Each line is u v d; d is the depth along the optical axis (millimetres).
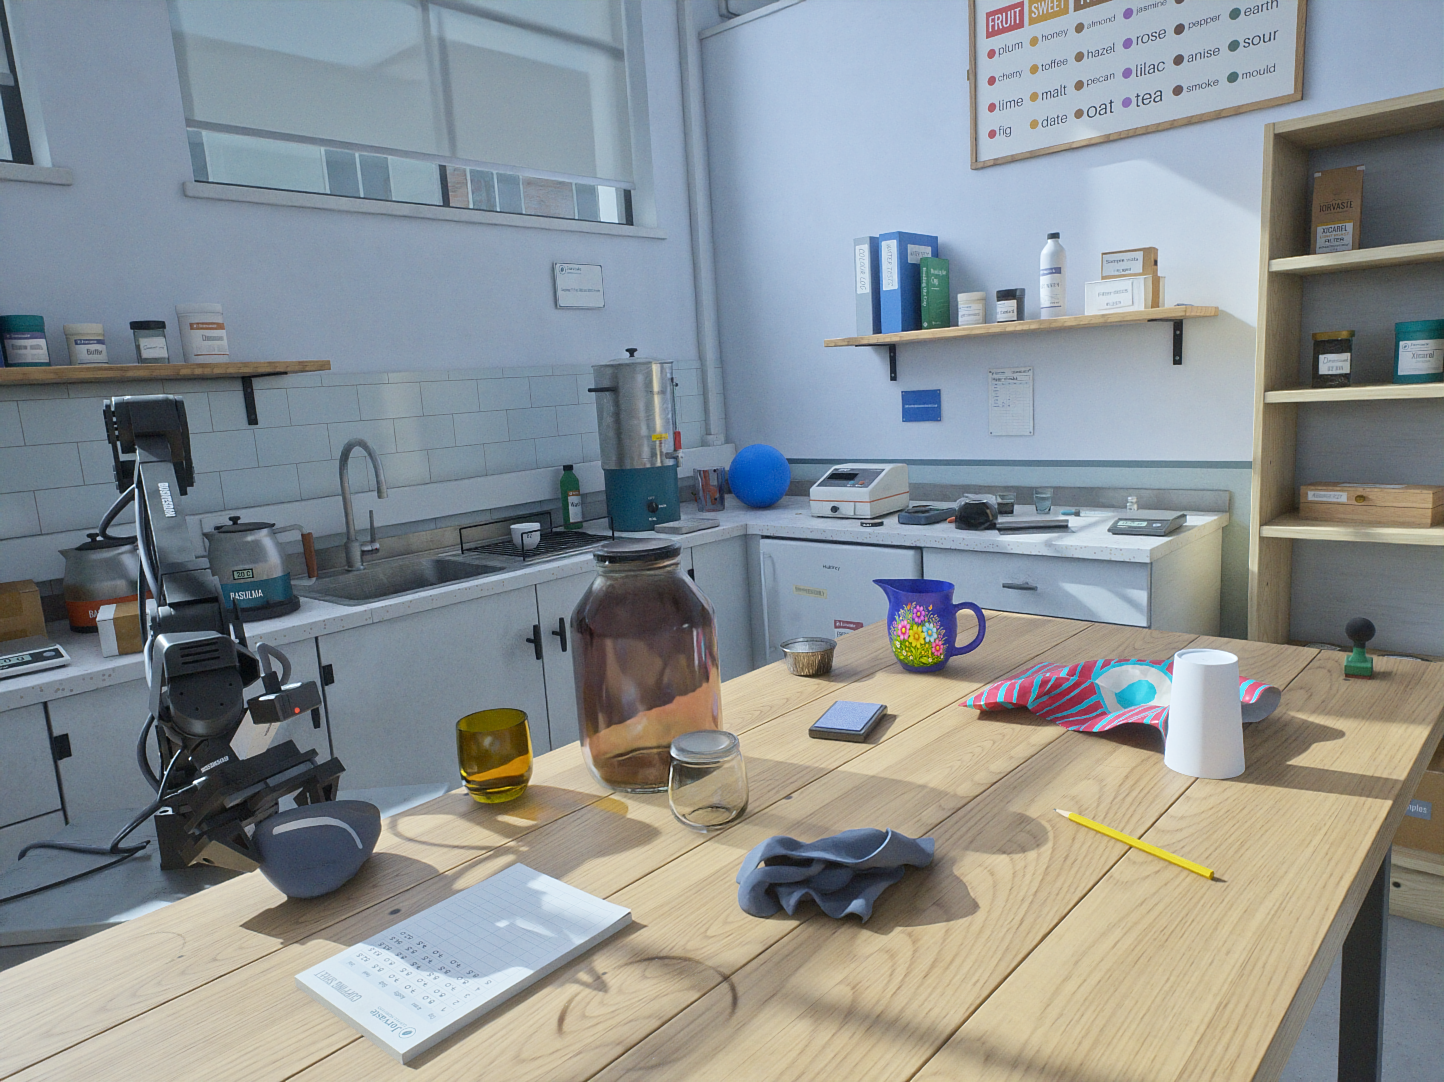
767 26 3518
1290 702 1218
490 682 2494
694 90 3663
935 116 3155
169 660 858
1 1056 698
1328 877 817
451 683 2410
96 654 1944
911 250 3075
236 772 885
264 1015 722
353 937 818
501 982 727
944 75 3113
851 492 3063
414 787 1315
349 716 2219
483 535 3138
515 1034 681
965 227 3149
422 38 2973
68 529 2306
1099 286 2714
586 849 945
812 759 1130
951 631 1405
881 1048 644
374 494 2809
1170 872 839
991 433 3199
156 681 883
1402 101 2098
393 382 2881
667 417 3086
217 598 968
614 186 3554
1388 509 2321
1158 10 2677
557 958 754
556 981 739
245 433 2583
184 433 1217
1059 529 2659
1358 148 2431
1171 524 2489
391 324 2875
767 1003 697
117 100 2332
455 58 3058
